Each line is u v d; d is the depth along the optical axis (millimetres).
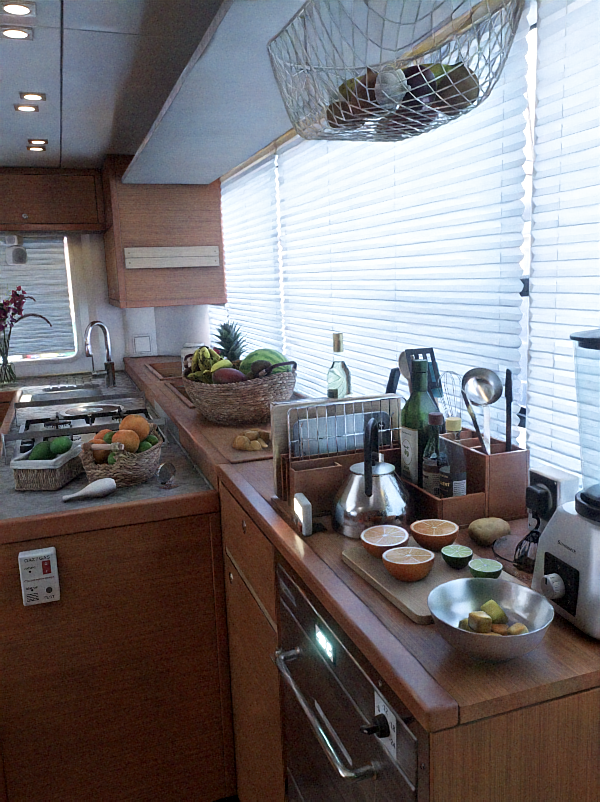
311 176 2262
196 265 3480
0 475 2020
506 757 774
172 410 2447
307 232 2339
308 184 2281
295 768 1267
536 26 1340
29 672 1648
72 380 3945
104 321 4159
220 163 2838
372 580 1027
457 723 746
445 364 1571
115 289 3611
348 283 2052
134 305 3428
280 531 1249
